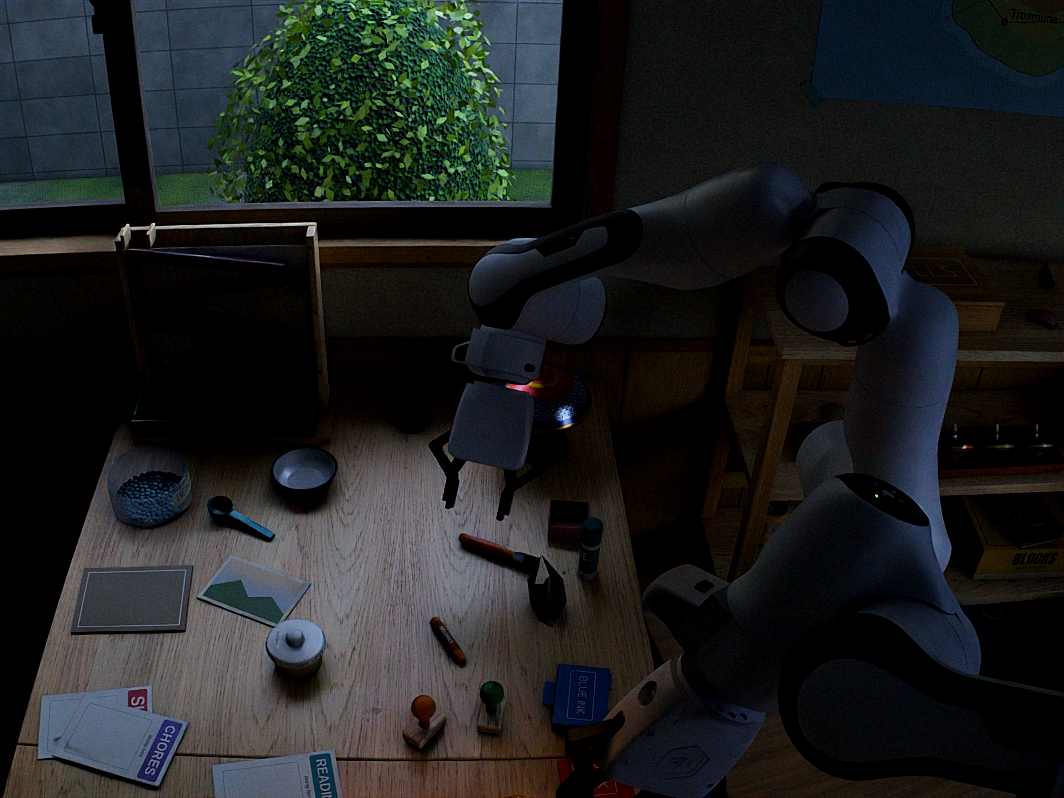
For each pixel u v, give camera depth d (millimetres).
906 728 569
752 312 1802
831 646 601
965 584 1958
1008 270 1759
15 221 1717
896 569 675
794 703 607
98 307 1758
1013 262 1784
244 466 1688
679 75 1570
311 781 1234
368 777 1248
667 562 2204
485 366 1383
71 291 1734
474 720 1325
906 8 1507
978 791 1287
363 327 1818
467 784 1247
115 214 1727
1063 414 1920
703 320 1847
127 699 1309
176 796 1203
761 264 1122
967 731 555
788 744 1357
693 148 1646
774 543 719
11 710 2132
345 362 1855
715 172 1674
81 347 1797
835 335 1028
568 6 1528
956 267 1637
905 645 584
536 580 1522
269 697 1335
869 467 1140
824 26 1525
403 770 1259
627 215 1153
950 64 1565
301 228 1613
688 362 1896
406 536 1582
